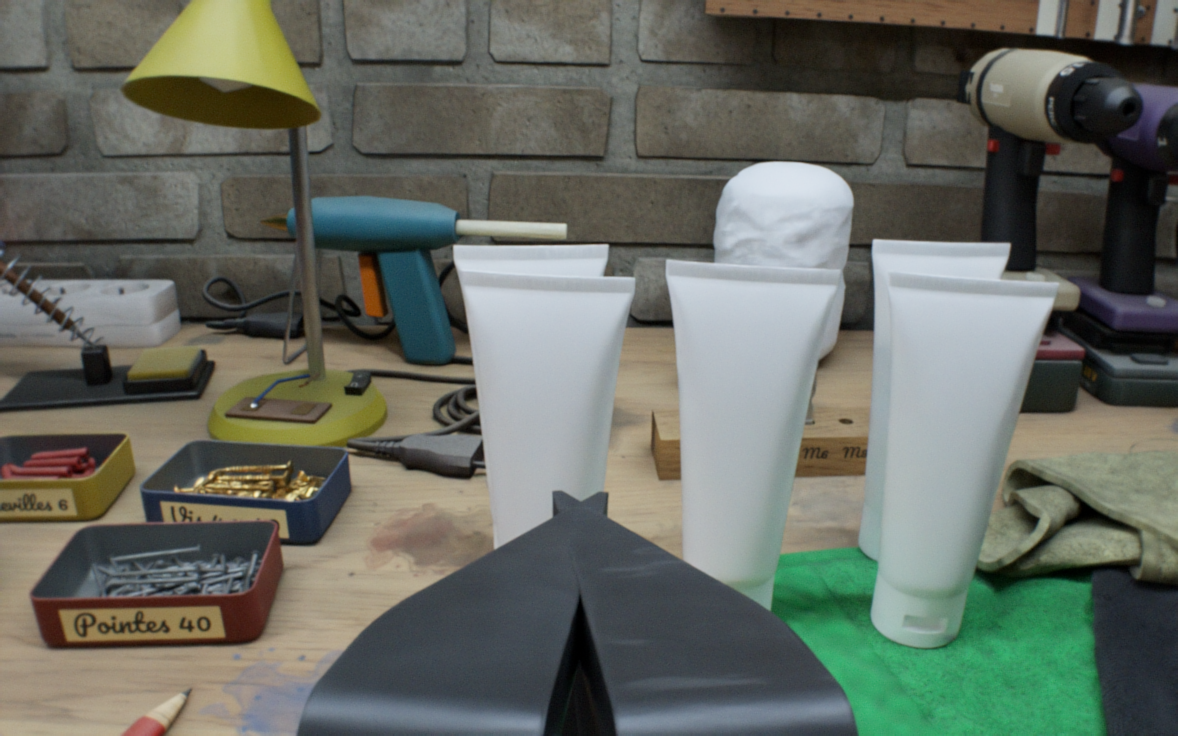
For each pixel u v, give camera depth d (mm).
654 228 766
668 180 752
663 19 707
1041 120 555
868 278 790
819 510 485
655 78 726
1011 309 325
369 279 664
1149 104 601
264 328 725
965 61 726
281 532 432
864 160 754
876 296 391
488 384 339
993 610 389
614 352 333
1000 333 326
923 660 357
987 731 317
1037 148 603
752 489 346
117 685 332
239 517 430
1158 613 367
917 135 748
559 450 340
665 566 104
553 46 710
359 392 577
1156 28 681
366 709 69
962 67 728
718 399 339
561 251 376
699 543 358
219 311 773
